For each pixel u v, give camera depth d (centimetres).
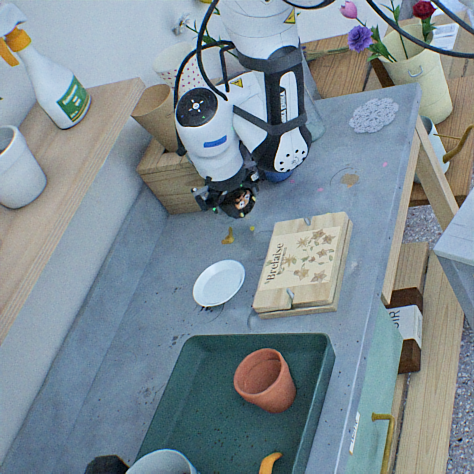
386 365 134.5
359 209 143.7
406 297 182.0
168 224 162.1
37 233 106.9
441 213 183.4
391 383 135.5
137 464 110.9
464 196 190.8
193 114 122.3
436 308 183.0
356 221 141.8
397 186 144.8
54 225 107.0
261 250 145.9
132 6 163.7
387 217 139.5
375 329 132.0
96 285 142.2
